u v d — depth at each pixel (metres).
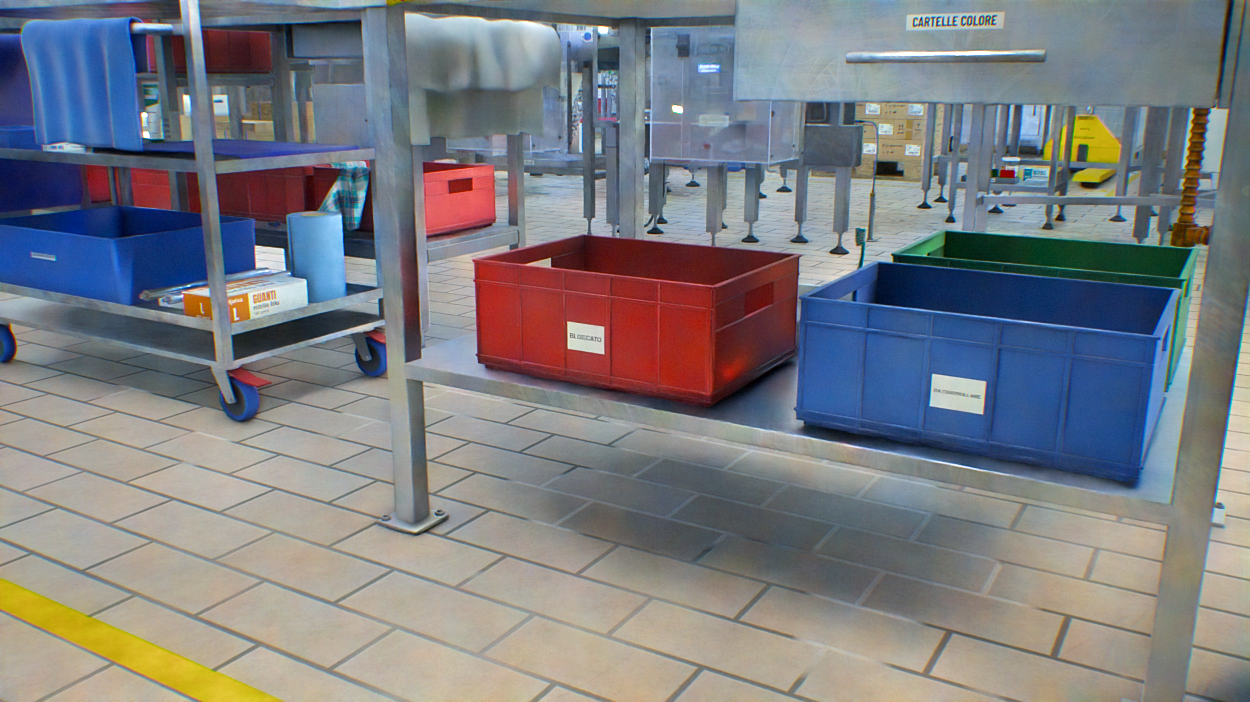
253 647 1.351
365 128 4.768
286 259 3.557
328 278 2.438
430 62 1.722
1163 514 1.104
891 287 1.540
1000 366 1.192
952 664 1.313
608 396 1.466
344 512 1.768
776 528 1.707
